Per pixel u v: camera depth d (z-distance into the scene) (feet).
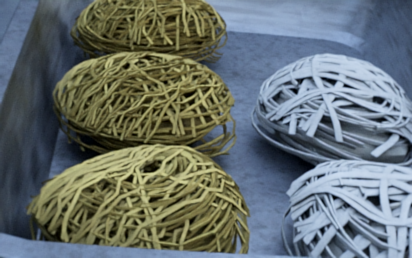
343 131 1.201
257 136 1.321
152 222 0.904
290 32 1.709
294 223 1.018
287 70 1.309
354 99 1.221
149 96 1.171
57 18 1.450
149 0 1.444
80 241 0.914
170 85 1.237
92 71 1.232
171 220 0.916
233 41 1.648
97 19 1.471
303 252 1.007
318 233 0.954
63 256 0.753
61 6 1.504
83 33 1.470
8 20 1.639
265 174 1.224
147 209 0.913
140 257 0.766
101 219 0.938
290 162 1.261
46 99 1.268
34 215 0.993
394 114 1.232
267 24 1.708
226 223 0.961
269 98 1.284
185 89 1.175
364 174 1.016
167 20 1.453
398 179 1.023
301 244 1.017
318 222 0.961
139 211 0.920
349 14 1.710
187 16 1.450
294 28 1.713
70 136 1.211
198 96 1.200
